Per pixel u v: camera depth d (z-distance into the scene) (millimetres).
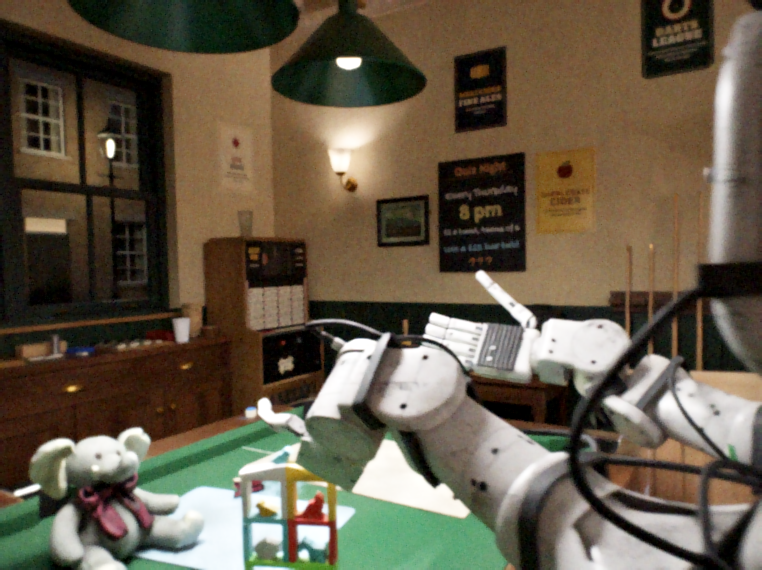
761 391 1935
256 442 1592
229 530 1051
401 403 482
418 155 3323
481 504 434
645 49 2682
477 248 3141
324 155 3671
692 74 2589
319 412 528
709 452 655
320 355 3653
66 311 2772
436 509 1123
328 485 824
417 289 3367
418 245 3350
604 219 2811
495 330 868
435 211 3283
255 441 1598
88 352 2563
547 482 396
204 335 3043
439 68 3229
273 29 999
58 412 2333
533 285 3009
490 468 435
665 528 377
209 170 3434
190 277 3319
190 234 3317
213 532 1045
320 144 3684
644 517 387
